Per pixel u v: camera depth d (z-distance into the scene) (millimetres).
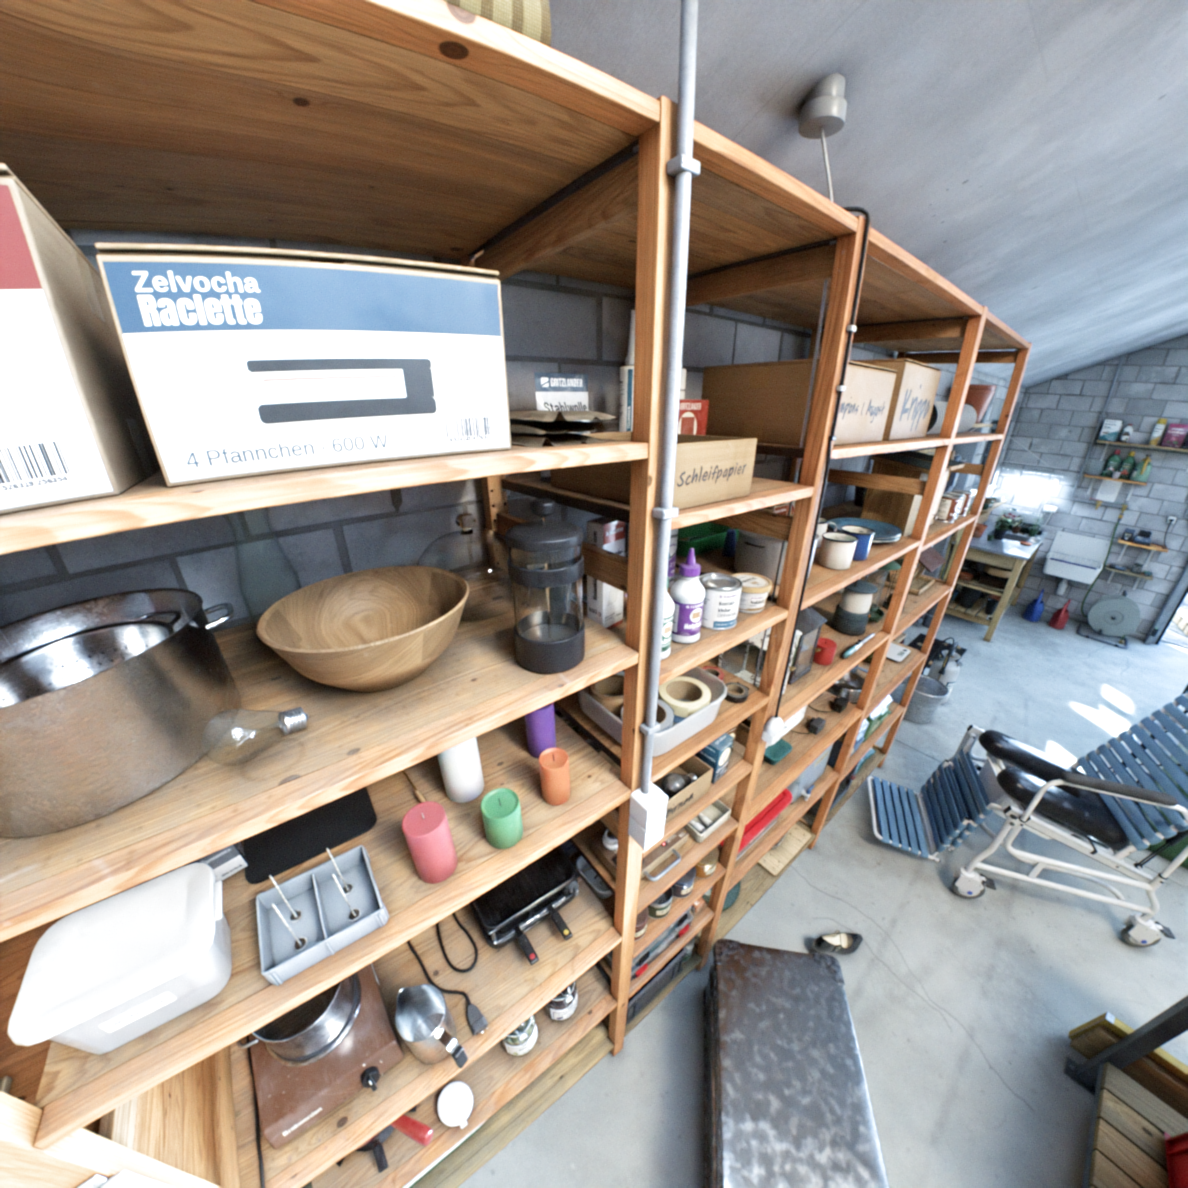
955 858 1921
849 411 833
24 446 234
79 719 327
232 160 368
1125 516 3593
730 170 443
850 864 1939
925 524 1305
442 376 374
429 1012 819
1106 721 2705
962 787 1862
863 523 1401
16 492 239
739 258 737
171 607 518
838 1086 1012
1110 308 1936
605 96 326
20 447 233
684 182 380
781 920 1731
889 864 1924
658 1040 1379
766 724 1012
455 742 474
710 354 1193
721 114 595
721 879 1306
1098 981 1389
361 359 334
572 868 1026
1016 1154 1027
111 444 283
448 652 628
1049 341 2364
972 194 889
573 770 789
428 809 587
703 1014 1444
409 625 650
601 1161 1104
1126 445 3458
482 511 949
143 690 369
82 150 311
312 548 769
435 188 471
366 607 647
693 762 1020
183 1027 420
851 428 862
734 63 516
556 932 980
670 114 363
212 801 381
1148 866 1763
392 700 525
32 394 229
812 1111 971
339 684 480
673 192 396
